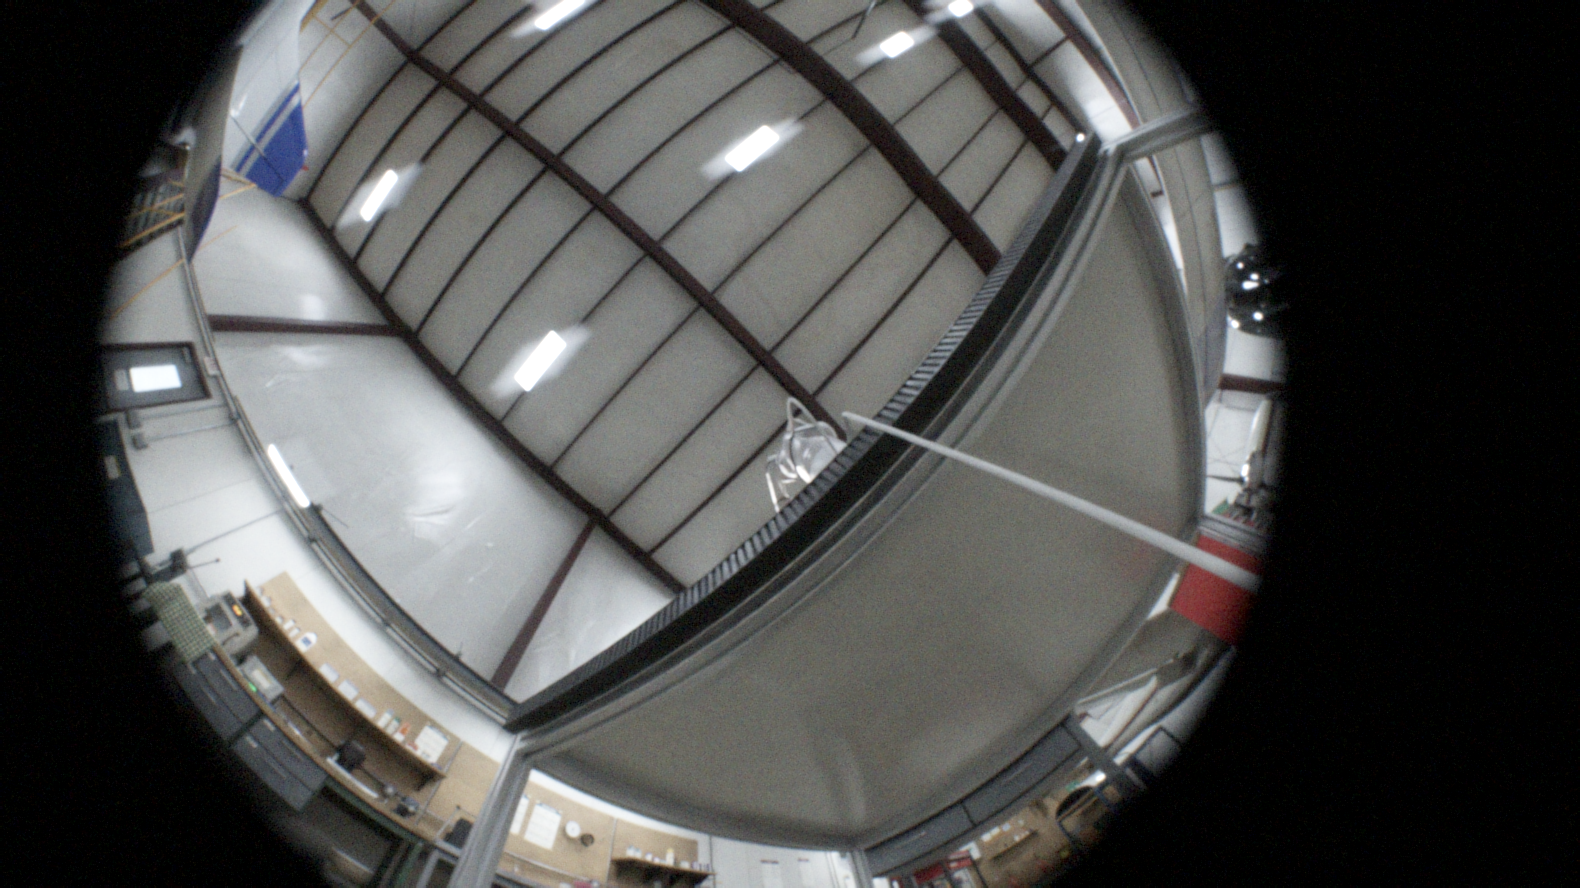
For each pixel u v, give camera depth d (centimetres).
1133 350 32.6
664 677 34.4
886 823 52.5
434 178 566.2
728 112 587.2
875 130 575.2
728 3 479.7
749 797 46.4
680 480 731.8
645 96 568.6
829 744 43.2
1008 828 261.9
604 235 631.4
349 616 193.6
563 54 524.4
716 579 37.4
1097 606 41.0
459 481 492.2
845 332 684.2
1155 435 35.0
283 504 198.7
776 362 624.3
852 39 542.0
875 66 565.1
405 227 584.2
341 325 434.5
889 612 38.3
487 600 367.3
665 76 560.5
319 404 331.1
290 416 275.7
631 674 38.6
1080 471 35.7
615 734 42.2
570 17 498.5
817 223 650.9
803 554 34.8
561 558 553.1
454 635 290.8
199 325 166.9
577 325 652.9
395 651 207.3
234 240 272.1
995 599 38.7
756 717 41.3
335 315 457.3
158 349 111.0
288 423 268.4
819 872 214.6
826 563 32.0
